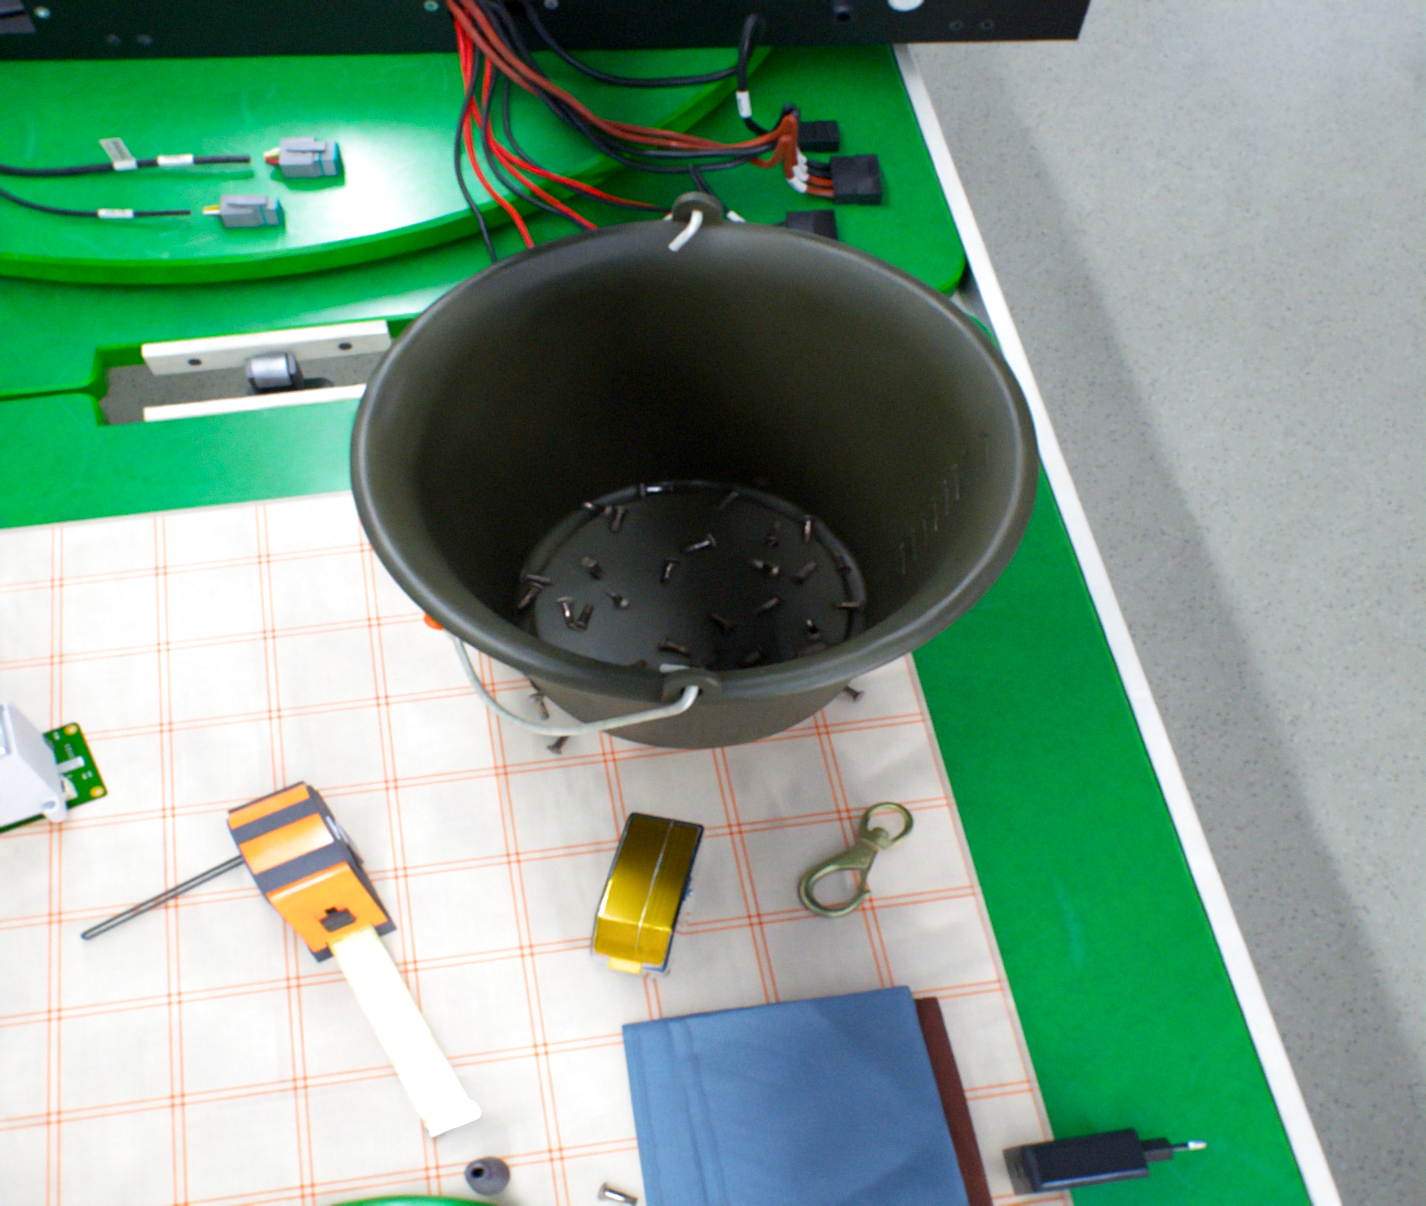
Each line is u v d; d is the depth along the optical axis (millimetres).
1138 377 2035
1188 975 869
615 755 930
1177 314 2087
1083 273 2120
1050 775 927
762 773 925
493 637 710
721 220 830
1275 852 1718
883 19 1144
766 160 1168
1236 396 2021
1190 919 884
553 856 899
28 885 887
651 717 702
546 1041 847
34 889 886
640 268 841
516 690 950
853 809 914
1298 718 1797
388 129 1124
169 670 955
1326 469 1967
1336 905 1689
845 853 890
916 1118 819
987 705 949
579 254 828
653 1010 856
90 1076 836
